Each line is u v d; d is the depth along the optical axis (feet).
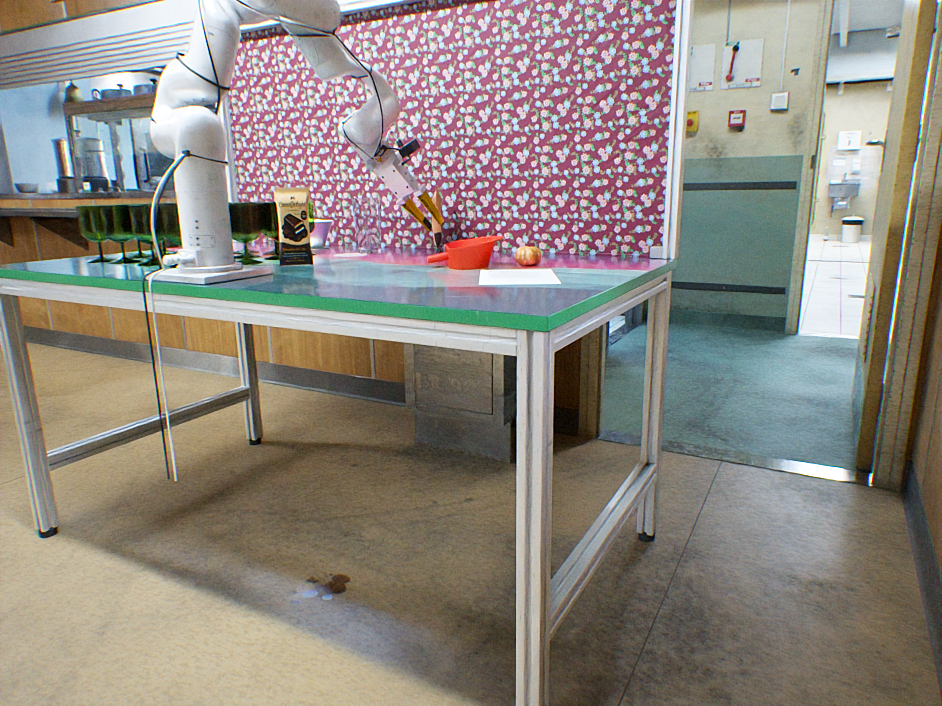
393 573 5.184
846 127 32.236
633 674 4.079
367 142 5.061
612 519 4.501
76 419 8.832
